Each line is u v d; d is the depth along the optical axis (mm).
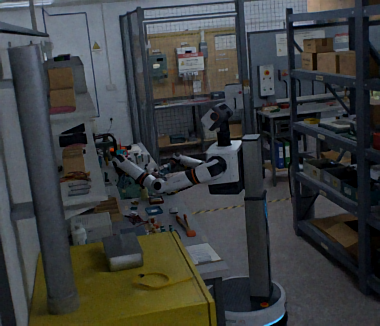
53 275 1540
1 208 1362
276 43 6609
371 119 4204
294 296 3899
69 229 3007
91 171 2554
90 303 1617
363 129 3550
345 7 3746
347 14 3562
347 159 6709
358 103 3568
